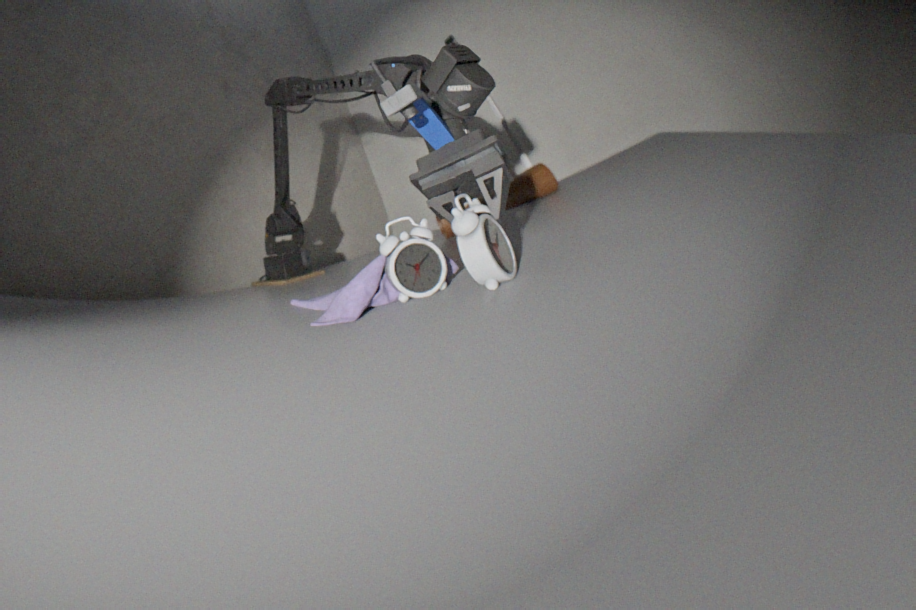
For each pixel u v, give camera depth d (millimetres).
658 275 57
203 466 54
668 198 108
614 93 524
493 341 81
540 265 136
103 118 999
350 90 489
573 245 136
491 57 967
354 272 489
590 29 628
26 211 680
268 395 98
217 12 1723
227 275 769
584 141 570
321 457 51
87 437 68
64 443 63
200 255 790
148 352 183
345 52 1785
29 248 616
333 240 986
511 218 379
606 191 213
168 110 1141
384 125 1381
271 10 2006
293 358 141
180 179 958
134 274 680
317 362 127
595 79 585
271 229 694
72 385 113
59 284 583
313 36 2022
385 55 1504
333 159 1306
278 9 2059
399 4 1494
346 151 1379
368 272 230
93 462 54
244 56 1559
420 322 139
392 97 254
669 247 67
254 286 626
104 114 1011
